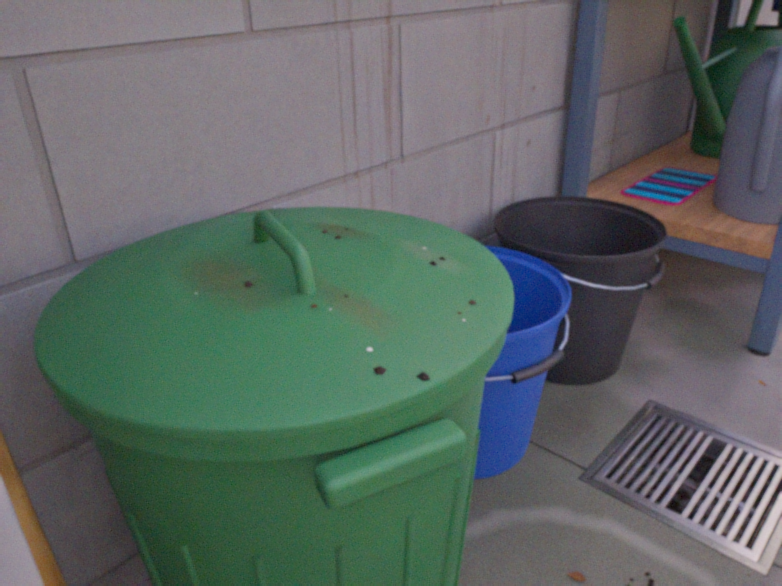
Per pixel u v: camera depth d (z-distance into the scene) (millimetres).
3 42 553
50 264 636
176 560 490
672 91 1707
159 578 537
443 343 448
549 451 983
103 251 673
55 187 620
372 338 445
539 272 961
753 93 1143
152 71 656
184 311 472
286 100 790
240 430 378
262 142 782
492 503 887
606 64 1385
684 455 965
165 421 384
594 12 1180
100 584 785
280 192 825
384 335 449
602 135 1471
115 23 616
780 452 963
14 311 624
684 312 1350
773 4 1682
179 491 436
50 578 444
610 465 950
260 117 769
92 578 782
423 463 405
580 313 1040
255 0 719
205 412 389
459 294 507
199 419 384
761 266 1139
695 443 989
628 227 1171
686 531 835
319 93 825
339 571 476
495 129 1149
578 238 1239
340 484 380
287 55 772
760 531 921
